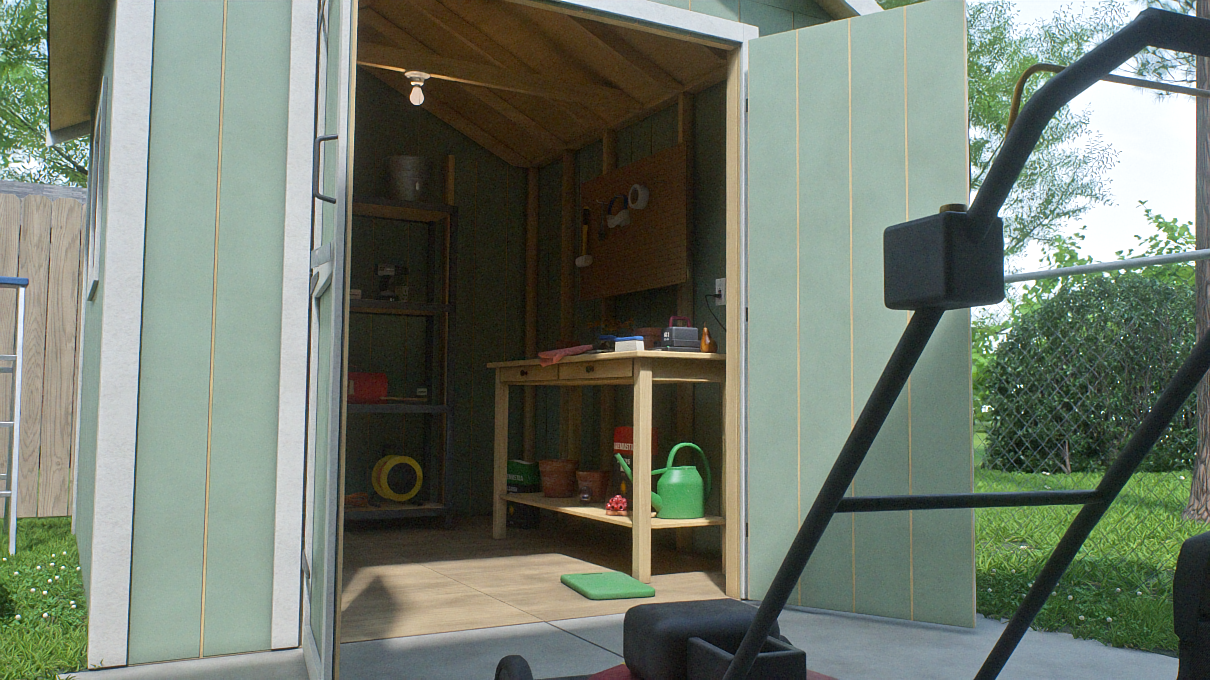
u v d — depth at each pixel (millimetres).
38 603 3146
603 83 4976
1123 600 3342
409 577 3837
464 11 4899
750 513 3401
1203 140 5856
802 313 3341
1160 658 2709
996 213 906
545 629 2987
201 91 2692
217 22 2723
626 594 3450
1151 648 2784
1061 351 10014
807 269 3341
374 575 3874
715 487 4438
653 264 4658
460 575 3892
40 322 5457
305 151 2803
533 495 4930
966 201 3063
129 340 2558
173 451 2608
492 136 6091
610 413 5253
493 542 4824
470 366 5984
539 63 5057
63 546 4406
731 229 3593
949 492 3035
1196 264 5894
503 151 6127
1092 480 8665
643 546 3752
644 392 3792
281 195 2780
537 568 4074
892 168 3199
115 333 2543
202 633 2621
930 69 3150
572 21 4443
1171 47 845
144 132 2603
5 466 5338
